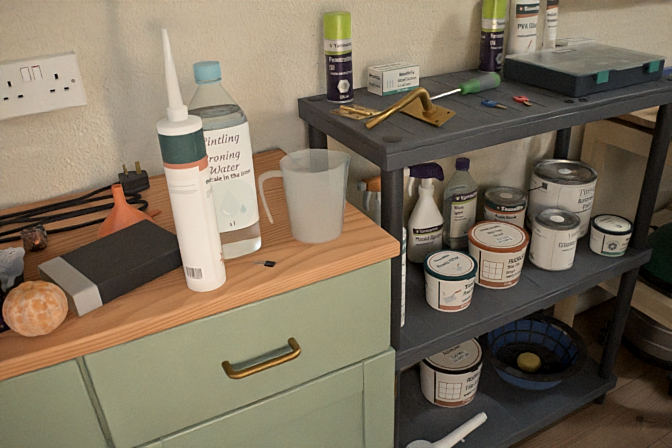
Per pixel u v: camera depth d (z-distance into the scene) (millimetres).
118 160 1029
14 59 882
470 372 1430
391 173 893
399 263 977
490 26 1201
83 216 908
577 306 1957
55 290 635
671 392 1594
